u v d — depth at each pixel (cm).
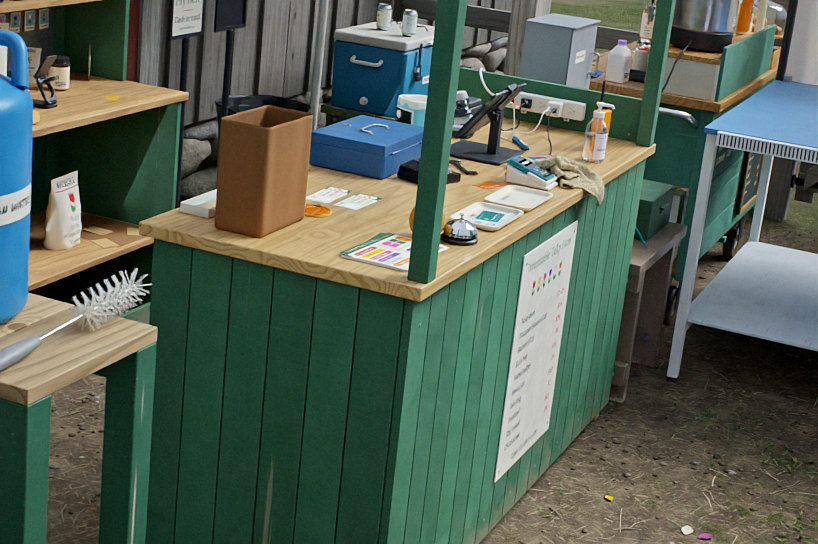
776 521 419.7
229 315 317.3
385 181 374.6
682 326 509.8
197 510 332.1
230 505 328.1
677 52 539.3
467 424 347.9
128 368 207.0
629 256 462.6
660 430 474.4
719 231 605.4
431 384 318.8
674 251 518.7
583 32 489.8
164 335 324.5
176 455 330.8
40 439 188.6
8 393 185.2
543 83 460.9
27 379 186.8
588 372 445.8
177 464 331.3
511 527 399.2
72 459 410.8
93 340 201.9
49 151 512.0
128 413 208.8
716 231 599.1
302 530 321.9
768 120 513.6
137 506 214.9
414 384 309.1
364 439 310.2
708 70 535.7
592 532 401.4
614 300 456.7
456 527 357.2
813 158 475.1
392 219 341.4
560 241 385.7
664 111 528.7
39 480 190.3
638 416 483.7
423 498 330.1
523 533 396.6
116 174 510.4
